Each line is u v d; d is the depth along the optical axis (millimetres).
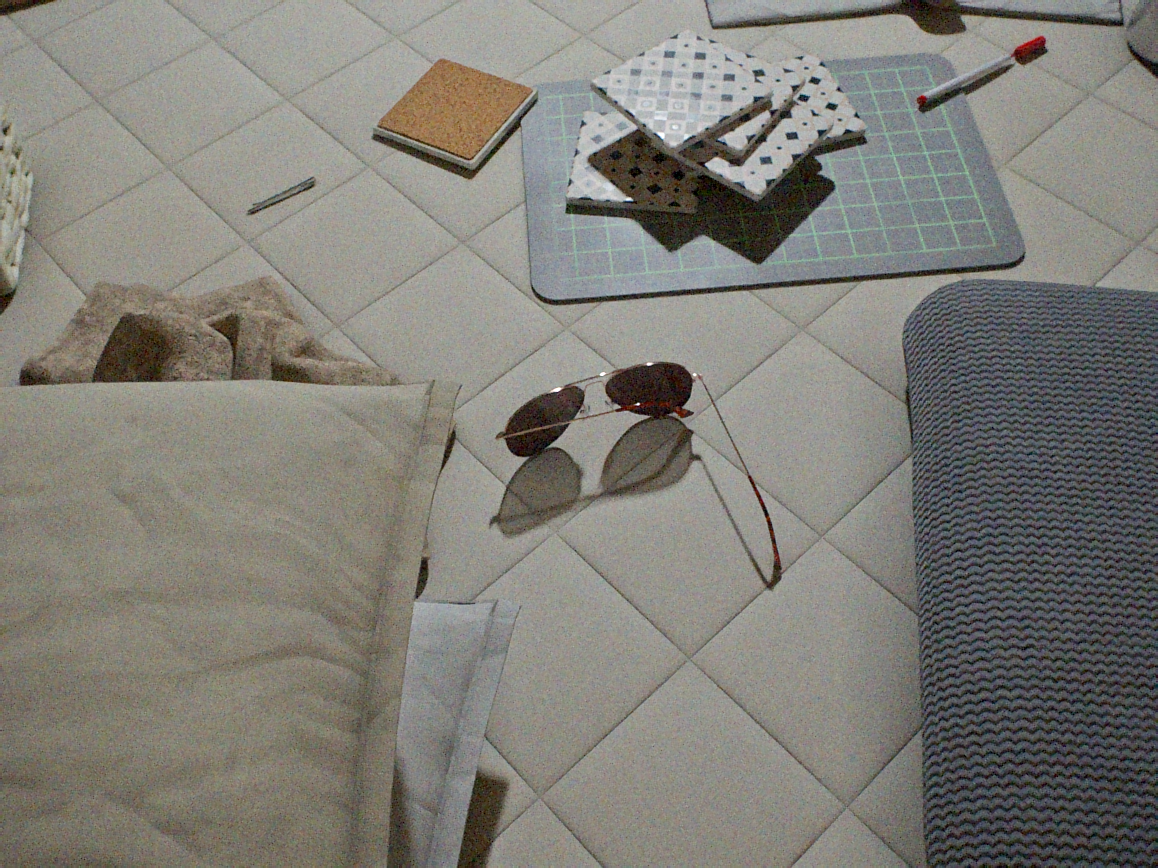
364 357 805
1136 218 847
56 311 843
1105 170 877
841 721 641
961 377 671
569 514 725
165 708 406
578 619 684
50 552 437
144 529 449
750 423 759
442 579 703
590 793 624
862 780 622
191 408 498
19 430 479
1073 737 543
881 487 726
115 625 421
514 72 975
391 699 461
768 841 606
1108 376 658
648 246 849
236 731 408
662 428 759
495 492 737
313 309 833
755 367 785
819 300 816
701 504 725
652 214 868
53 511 449
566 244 854
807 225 854
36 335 831
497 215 879
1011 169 882
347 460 497
